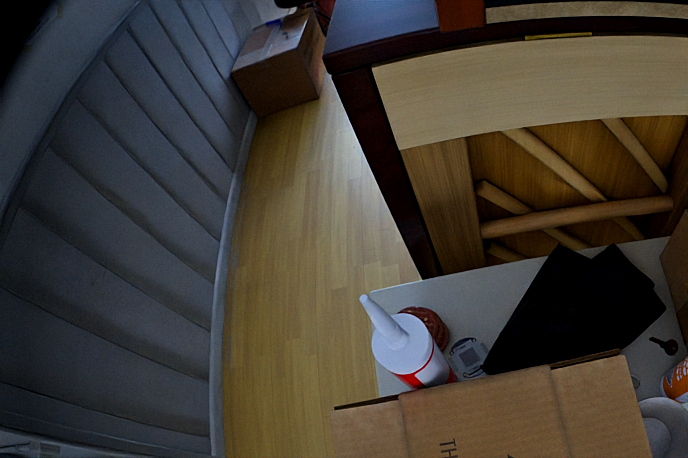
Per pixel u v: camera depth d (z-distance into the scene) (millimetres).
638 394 545
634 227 747
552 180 603
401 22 287
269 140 1705
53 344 571
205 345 1250
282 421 1260
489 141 501
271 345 1350
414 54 308
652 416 528
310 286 1424
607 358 396
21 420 437
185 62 1098
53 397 549
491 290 596
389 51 290
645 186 656
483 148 511
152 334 966
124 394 802
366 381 1307
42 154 510
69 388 605
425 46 295
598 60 344
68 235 632
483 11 257
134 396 842
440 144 418
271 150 1678
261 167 1643
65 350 609
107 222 783
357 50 280
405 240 570
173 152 1098
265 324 1377
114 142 783
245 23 1552
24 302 489
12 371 439
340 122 1714
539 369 393
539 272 596
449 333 575
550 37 306
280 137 1706
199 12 1120
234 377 1310
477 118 393
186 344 1137
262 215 1544
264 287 1428
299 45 1493
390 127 389
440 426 376
